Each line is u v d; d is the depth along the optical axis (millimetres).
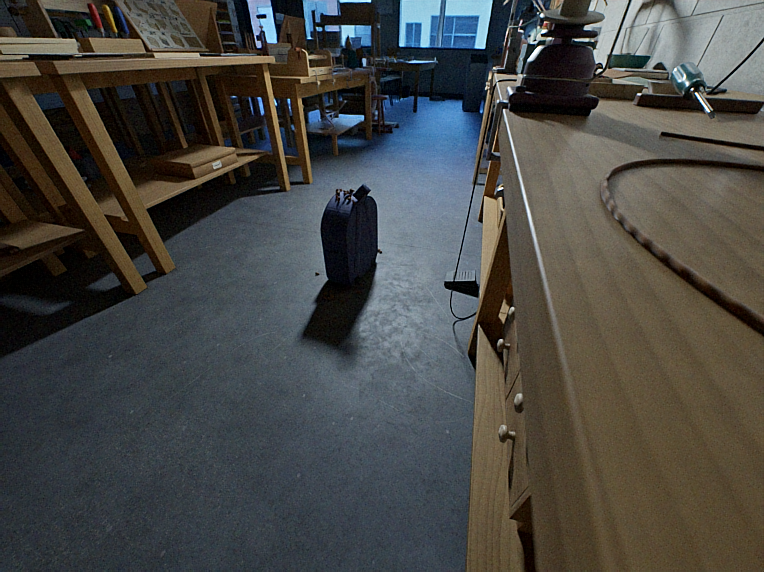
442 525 727
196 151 1896
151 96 3791
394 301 1376
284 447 863
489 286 934
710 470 52
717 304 88
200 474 803
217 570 654
